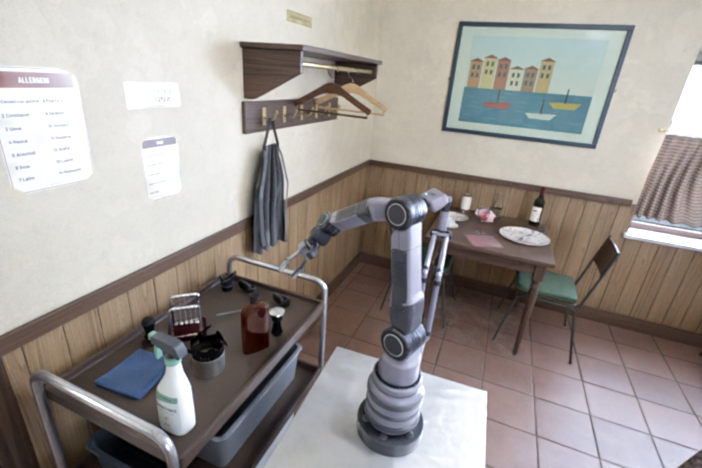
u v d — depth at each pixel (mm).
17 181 933
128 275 1280
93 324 1210
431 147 3162
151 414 1017
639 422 2167
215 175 1587
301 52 1483
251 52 1561
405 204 890
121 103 1139
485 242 2509
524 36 2651
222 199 1661
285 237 2091
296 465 1043
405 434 1104
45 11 913
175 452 854
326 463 1055
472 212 3096
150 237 1344
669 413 2245
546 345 2763
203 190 1540
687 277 2756
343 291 3251
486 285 3357
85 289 1159
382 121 3250
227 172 1654
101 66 1062
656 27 2380
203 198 1550
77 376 1119
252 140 1770
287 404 1499
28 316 1024
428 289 2713
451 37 2839
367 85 2983
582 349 2748
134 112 1185
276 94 1870
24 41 888
